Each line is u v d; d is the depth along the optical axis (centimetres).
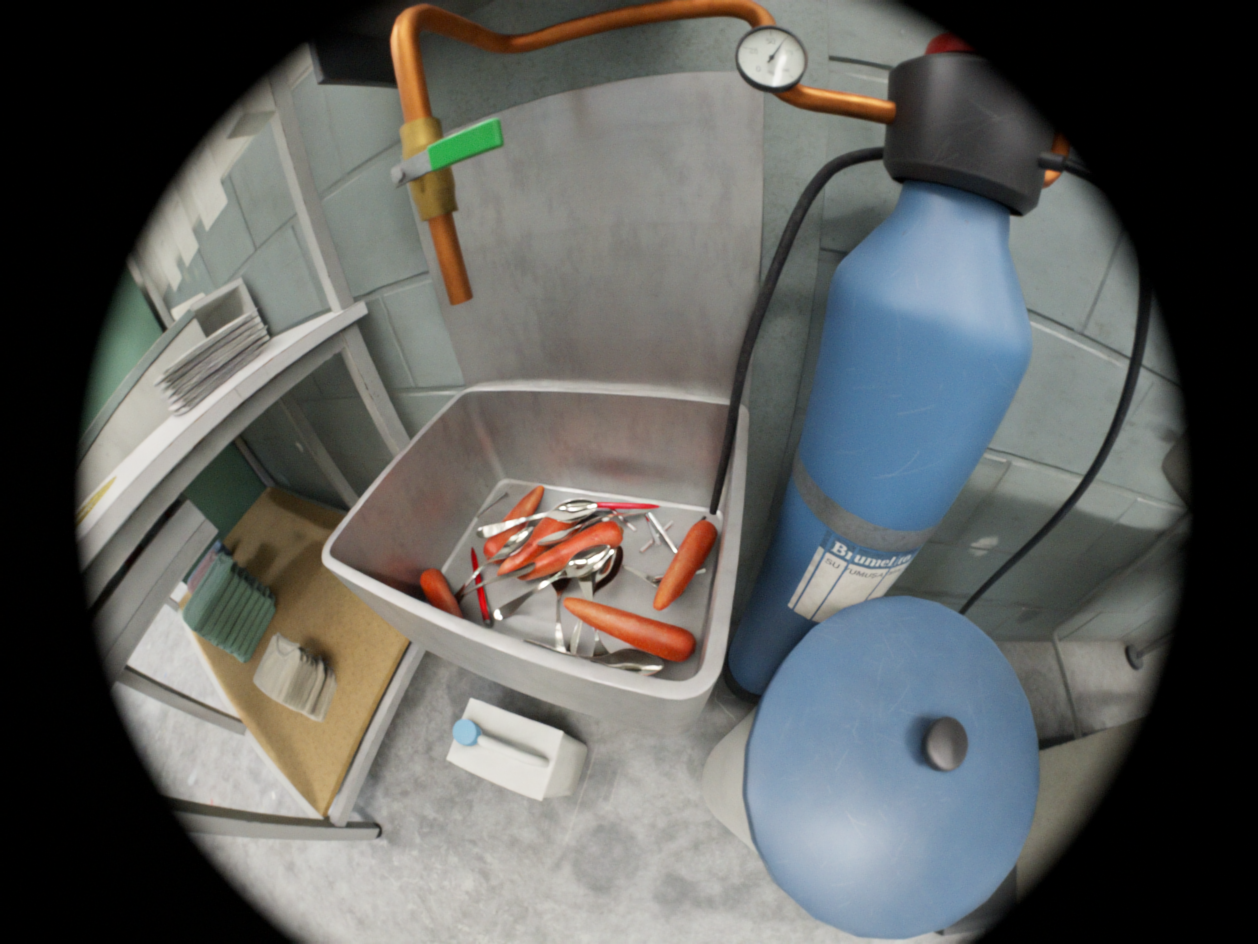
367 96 20.3
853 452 24.7
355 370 46.9
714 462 48.4
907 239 15.1
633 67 18.6
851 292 19.3
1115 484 26.4
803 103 12.6
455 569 50.6
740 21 13.3
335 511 102.8
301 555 86.8
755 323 32.1
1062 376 23.5
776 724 20.9
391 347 51.7
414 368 54.2
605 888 44.2
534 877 45.6
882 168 19.8
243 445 102.1
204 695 61.9
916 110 9.3
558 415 49.8
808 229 26.9
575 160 25.8
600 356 42.7
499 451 58.7
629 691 20.9
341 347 42.7
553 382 47.4
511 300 39.5
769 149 22.2
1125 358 16.9
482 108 22.8
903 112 10.1
